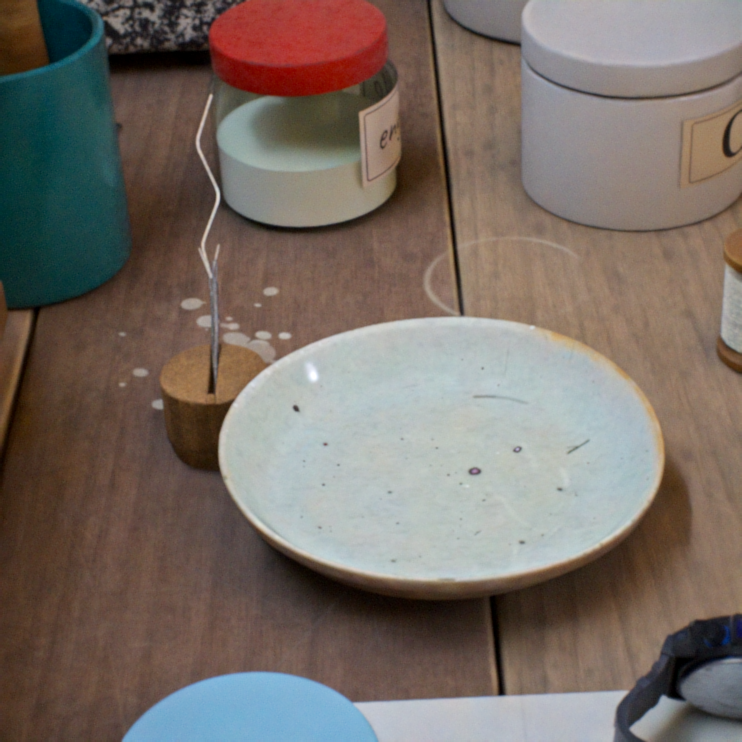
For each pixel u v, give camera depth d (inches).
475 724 22.56
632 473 25.11
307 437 26.41
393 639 23.90
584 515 24.82
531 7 32.27
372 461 26.02
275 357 29.33
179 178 34.31
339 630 24.09
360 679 23.33
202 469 27.03
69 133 29.48
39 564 25.47
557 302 30.24
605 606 24.22
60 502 26.57
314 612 24.40
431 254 31.66
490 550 24.38
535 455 26.01
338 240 32.19
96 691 23.39
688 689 21.76
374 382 27.34
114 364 29.39
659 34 31.22
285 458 26.02
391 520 24.95
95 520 26.19
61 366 29.41
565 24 31.73
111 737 22.72
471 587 22.83
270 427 26.28
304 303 30.58
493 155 34.45
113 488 26.77
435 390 27.25
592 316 29.85
